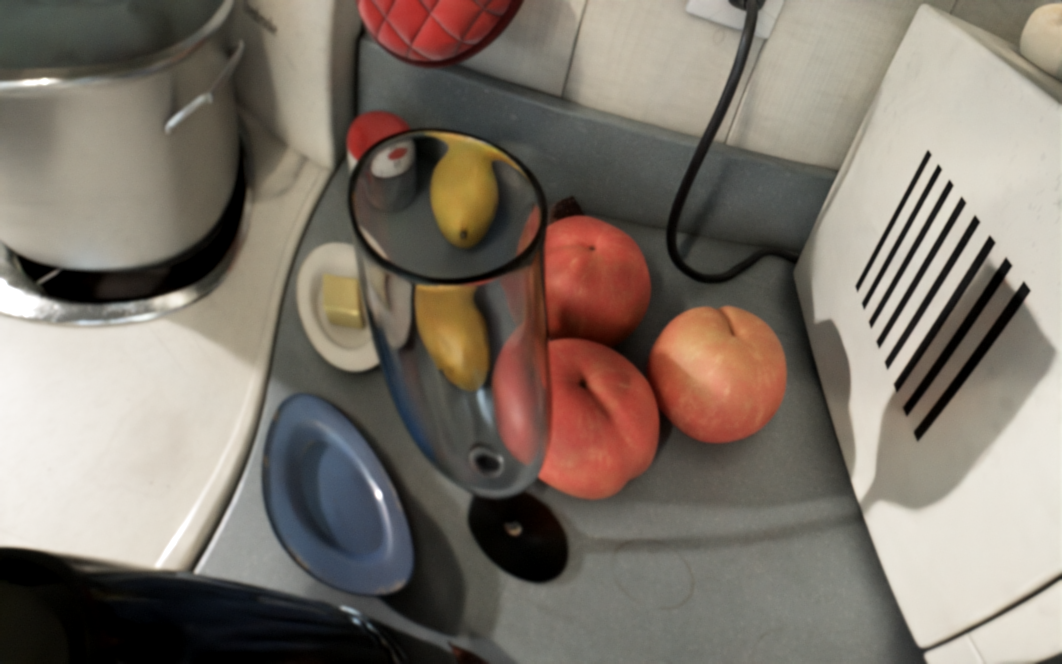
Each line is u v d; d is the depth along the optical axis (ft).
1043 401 0.578
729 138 1.355
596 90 1.130
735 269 1.294
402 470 0.293
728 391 0.753
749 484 0.773
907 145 1.048
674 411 0.730
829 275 1.173
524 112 0.997
